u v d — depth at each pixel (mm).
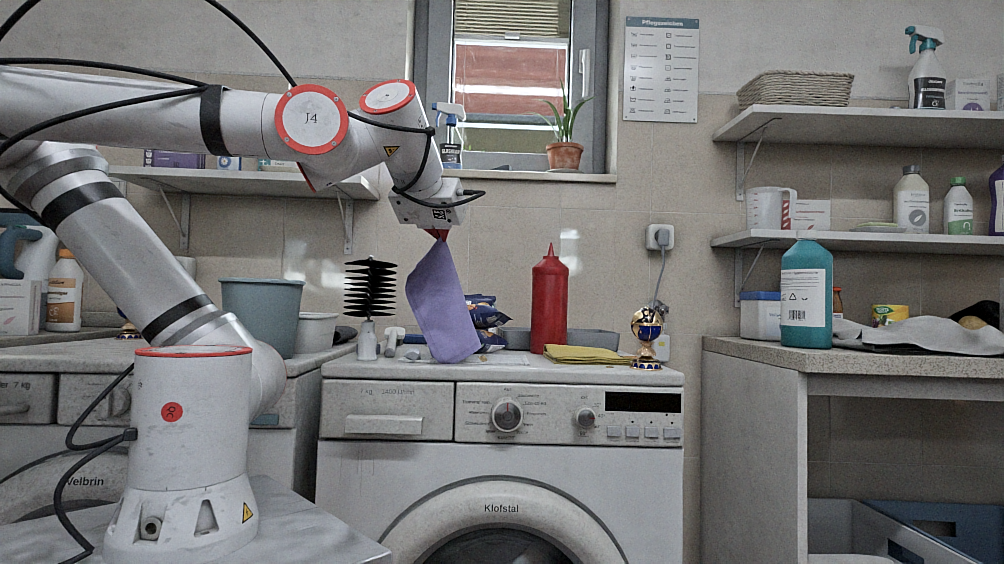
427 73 1705
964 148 1607
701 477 1540
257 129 629
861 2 1615
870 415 1570
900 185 1494
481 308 1098
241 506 626
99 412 899
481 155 1700
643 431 918
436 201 861
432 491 909
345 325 1538
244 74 1556
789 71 1388
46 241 1389
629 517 916
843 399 1570
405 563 859
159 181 1396
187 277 768
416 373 911
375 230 1551
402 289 1546
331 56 1566
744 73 1598
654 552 915
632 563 913
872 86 1607
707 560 1487
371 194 1475
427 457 910
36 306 1204
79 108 600
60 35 1547
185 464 587
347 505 904
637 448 922
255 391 683
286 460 928
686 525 1544
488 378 914
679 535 917
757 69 1599
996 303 1407
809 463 1560
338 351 1187
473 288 1552
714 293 1571
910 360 1061
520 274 1557
